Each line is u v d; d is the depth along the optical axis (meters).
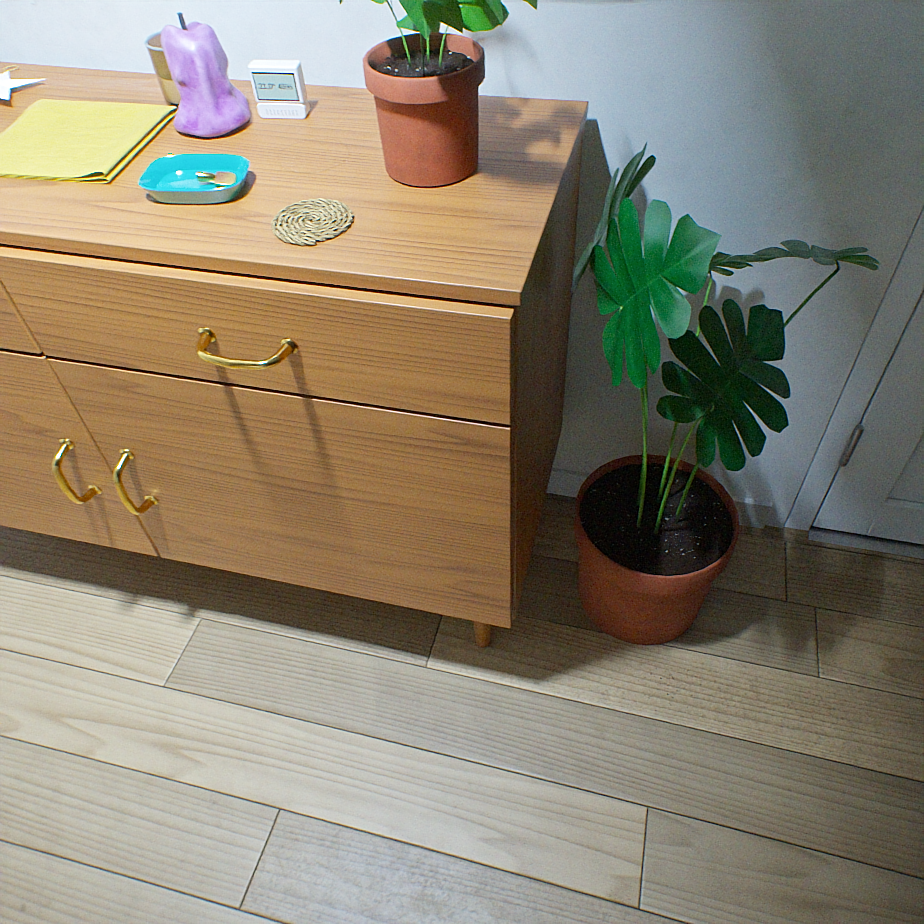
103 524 1.252
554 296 1.012
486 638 1.341
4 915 1.124
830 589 1.412
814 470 1.385
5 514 1.315
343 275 0.769
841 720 1.249
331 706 1.307
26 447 1.139
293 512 1.082
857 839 1.131
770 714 1.260
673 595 1.218
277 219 0.833
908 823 1.143
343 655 1.371
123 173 0.928
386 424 0.894
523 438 0.939
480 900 1.100
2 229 0.851
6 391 1.047
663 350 1.277
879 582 1.418
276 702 1.317
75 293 0.870
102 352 0.934
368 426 0.905
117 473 1.064
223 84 0.955
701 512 1.261
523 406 0.894
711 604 1.403
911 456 1.330
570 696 1.297
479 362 0.787
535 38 0.983
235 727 1.292
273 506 1.084
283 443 0.972
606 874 1.114
